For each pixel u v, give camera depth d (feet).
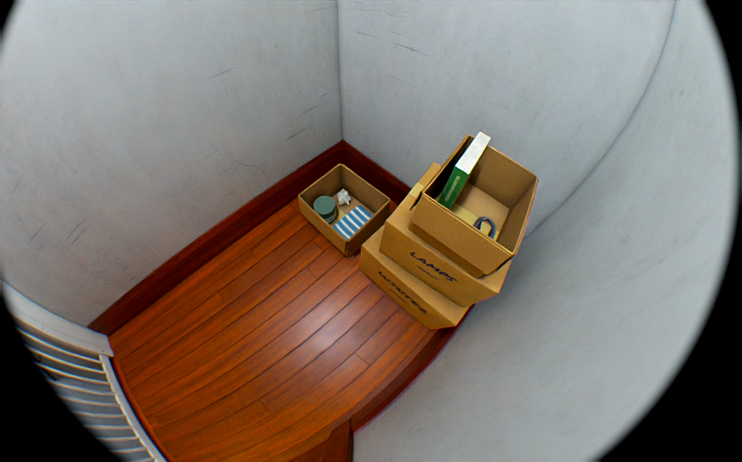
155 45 1.239
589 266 0.732
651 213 0.400
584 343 0.405
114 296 1.618
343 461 0.661
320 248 3.255
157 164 1.779
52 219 0.735
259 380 1.843
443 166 1.536
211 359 1.905
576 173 1.408
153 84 1.403
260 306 2.581
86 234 1.179
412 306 2.281
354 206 3.756
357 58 2.715
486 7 1.340
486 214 1.763
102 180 1.274
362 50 2.577
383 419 1.203
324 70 2.892
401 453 0.576
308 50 2.523
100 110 1.055
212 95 1.949
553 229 1.522
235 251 3.116
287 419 1.493
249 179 2.933
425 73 2.149
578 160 1.352
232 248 3.145
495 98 1.739
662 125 0.429
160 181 1.881
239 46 1.880
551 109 1.382
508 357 0.834
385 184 3.720
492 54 1.542
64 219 0.892
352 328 2.467
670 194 0.296
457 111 2.118
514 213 1.541
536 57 1.274
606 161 1.063
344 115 3.632
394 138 3.055
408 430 0.815
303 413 1.589
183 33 1.385
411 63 2.200
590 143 1.207
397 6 1.898
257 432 1.255
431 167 2.155
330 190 3.721
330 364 2.114
